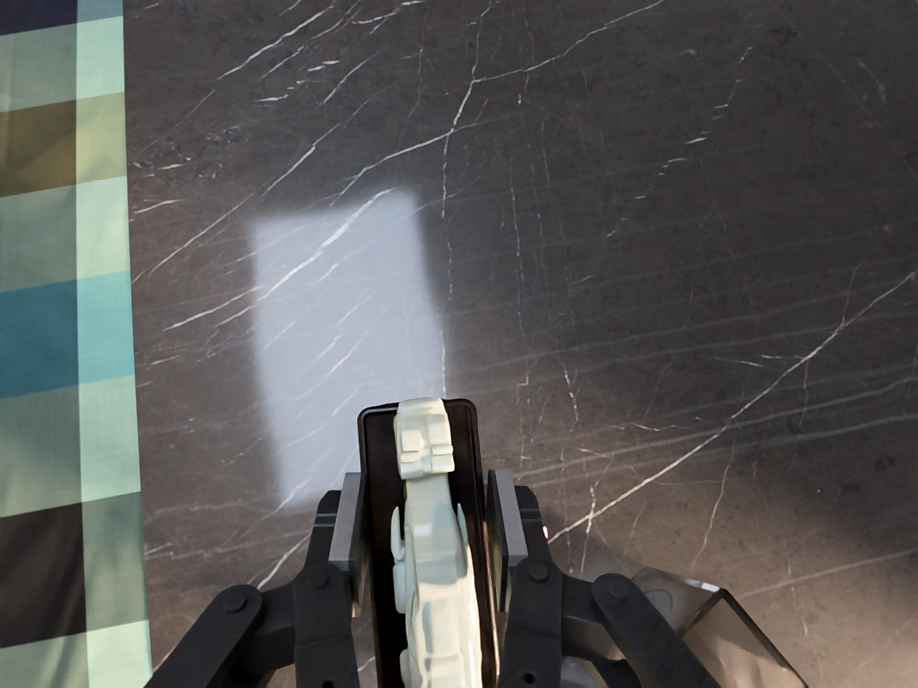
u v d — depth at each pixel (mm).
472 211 306
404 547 169
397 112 321
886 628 253
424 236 301
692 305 294
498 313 290
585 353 285
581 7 347
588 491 267
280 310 287
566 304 292
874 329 294
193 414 271
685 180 315
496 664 181
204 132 314
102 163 308
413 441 165
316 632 124
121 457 265
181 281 290
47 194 302
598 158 317
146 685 112
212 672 115
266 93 323
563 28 342
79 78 323
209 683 113
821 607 255
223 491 262
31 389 273
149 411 271
